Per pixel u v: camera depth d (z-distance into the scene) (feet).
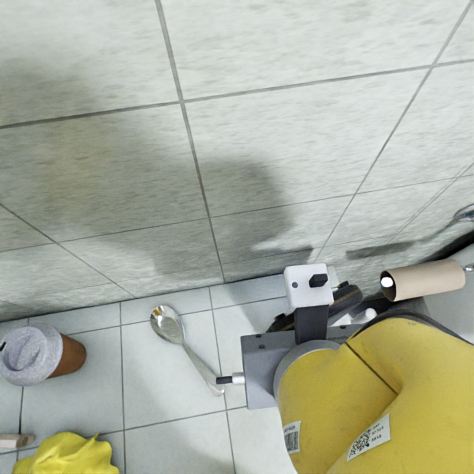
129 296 1.742
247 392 0.956
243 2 0.466
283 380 0.818
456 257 1.880
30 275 1.244
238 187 0.923
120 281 1.491
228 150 0.764
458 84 0.697
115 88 0.559
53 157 0.685
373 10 0.512
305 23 0.512
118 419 1.563
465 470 0.320
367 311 2.341
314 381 0.706
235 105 0.641
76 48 0.485
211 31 0.497
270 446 1.512
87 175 0.758
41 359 1.292
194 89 0.589
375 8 0.509
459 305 1.914
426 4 0.518
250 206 1.041
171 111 0.627
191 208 0.986
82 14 0.444
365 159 0.905
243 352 0.960
